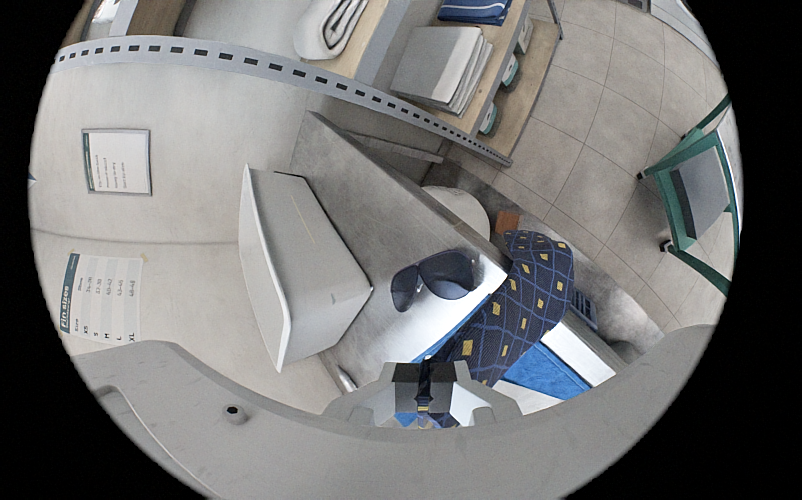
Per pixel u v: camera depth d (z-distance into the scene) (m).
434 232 0.271
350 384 0.382
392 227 0.325
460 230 0.253
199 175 0.561
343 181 0.425
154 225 0.500
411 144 1.081
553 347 0.145
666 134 0.357
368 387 0.054
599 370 0.093
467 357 0.086
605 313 0.453
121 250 0.376
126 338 0.188
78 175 0.183
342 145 0.434
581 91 0.691
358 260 0.383
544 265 0.176
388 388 0.055
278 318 0.456
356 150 0.398
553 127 0.822
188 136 0.480
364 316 0.368
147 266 0.428
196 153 0.523
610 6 0.400
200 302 0.477
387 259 0.330
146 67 0.277
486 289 0.214
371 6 0.313
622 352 0.282
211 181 0.600
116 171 0.323
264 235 0.319
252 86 0.537
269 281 0.538
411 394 0.056
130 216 0.413
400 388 0.057
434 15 0.721
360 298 0.335
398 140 1.016
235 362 0.385
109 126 0.254
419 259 0.286
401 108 0.428
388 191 0.333
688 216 0.193
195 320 0.416
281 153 0.720
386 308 0.327
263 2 0.398
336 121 0.782
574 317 0.157
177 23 0.267
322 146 0.499
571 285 0.164
